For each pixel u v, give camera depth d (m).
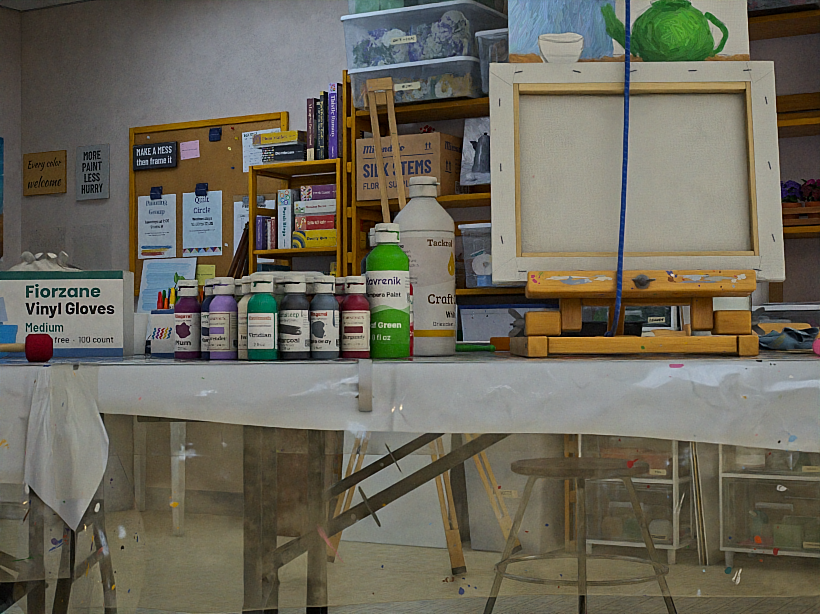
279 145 5.578
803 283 4.801
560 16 1.788
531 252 1.731
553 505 4.928
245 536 1.668
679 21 1.785
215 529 5.564
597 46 1.780
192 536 5.368
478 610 3.867
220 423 6.049
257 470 1.669
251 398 1.437
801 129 4.615
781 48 4.853
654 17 1.786
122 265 6.343
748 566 4.586
